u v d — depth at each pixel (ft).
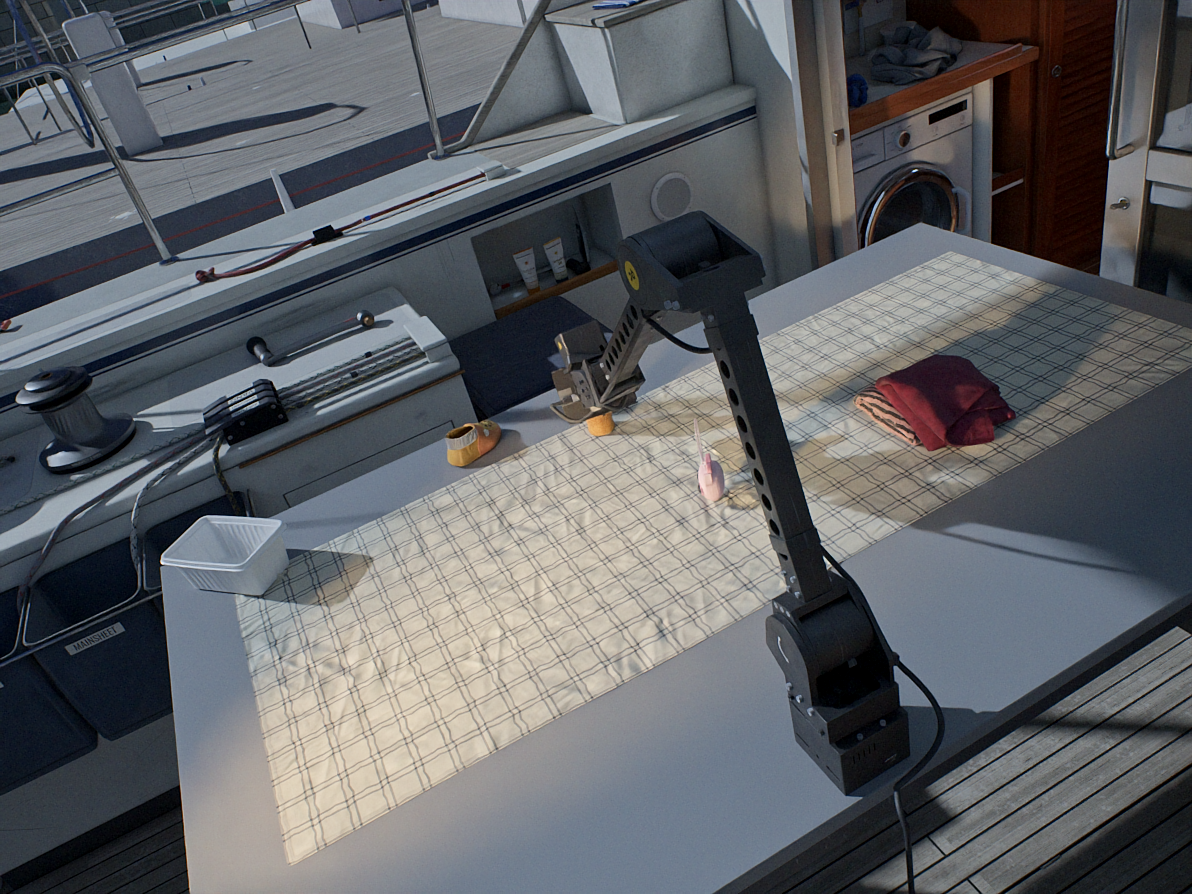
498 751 3.491
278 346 7.465
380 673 3.992
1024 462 4.121
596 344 4.248
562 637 3.907
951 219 9.628
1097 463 4.002
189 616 4.674
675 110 8.618
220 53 31.858
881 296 5.684
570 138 8.667
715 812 3.063
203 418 6.340
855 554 3.899
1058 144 9.729
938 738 2.905
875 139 8.934
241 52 30.387
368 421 6.453
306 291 7.754
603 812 3.165
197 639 4.502
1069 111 9.587
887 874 5.420
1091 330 4.840
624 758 3.327
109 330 7.276
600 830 3.111
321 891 3.175
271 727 3.881
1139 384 4.375
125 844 6.983
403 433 6.607
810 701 2.899
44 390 6.277
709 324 2.642
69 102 30.866
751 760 3.194
